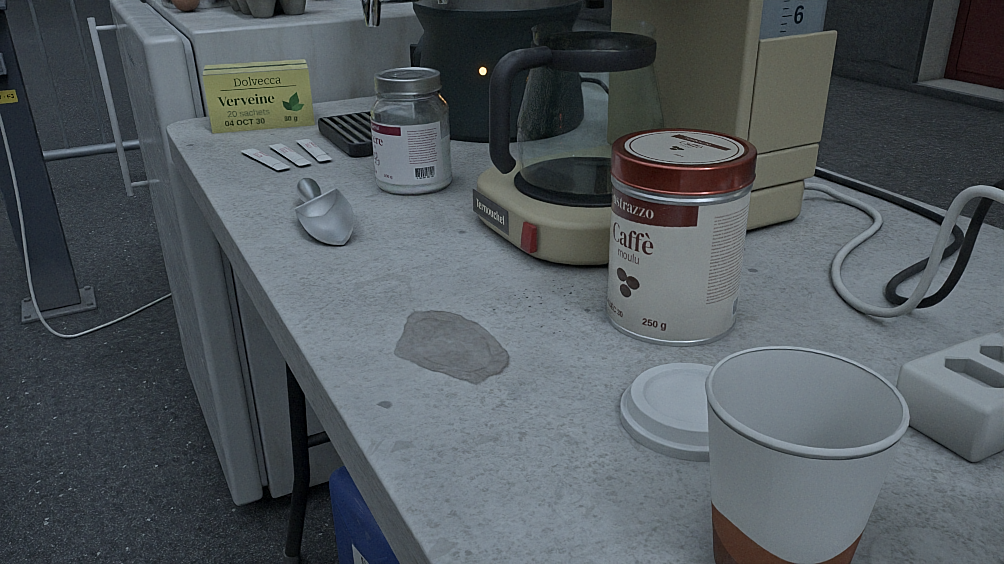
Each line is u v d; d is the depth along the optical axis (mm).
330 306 626
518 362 549
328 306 627
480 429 482
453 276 671
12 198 2102
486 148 999
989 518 409
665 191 519
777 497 328
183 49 1152
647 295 556
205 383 1469
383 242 738
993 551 389
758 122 691
